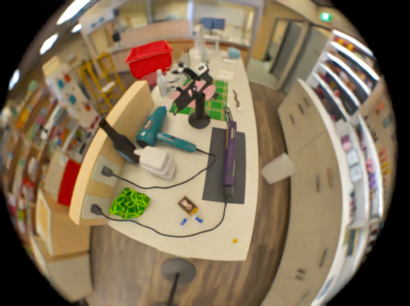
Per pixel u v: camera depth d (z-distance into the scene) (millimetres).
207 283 714
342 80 388
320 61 624
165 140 403
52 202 440
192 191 370
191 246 286
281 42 1705
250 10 2213
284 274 513
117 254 794
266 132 1639
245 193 369
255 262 823
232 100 578
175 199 356
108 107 1855
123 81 2318
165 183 379
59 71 310
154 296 539
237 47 1701
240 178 390
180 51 2021
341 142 584
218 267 828
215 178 389
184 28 1475
